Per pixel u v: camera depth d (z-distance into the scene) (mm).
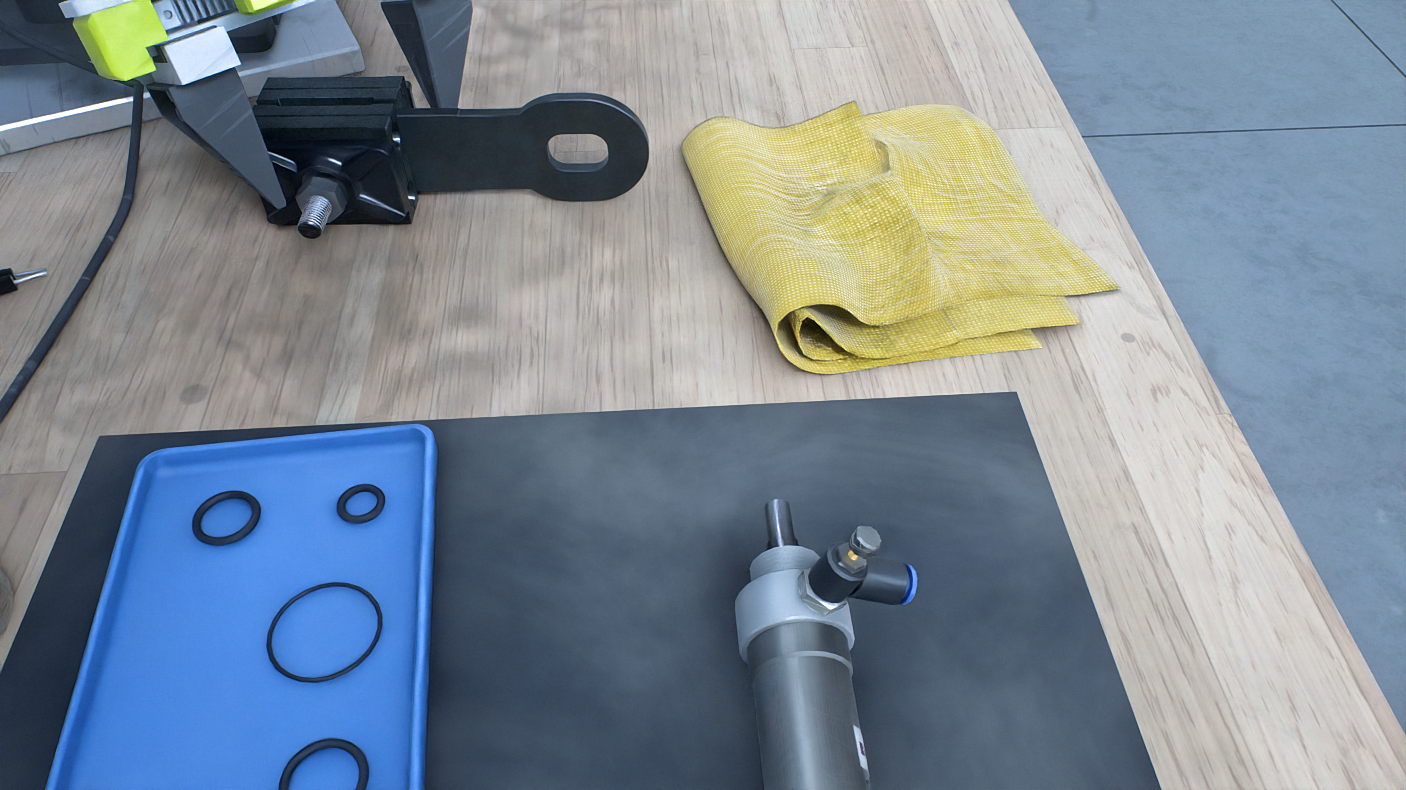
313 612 333
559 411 399
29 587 346
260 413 398
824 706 276
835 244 443
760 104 541
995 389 407
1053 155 511
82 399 402
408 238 468
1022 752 306
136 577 341
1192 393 406
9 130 502
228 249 462
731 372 413
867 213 446
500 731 310
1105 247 464
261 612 333
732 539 356
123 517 347
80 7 363
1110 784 300
